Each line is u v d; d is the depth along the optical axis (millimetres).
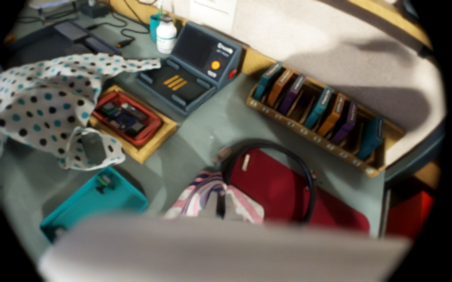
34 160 319
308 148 432
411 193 480
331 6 383
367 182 396
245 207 310
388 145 448
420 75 350
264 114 476
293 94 413
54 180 305
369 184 394
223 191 206
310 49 462
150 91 457
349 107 415
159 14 556
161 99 446
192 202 260
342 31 399
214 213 161
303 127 436
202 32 486
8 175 291
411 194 481
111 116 378
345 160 420
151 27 580
